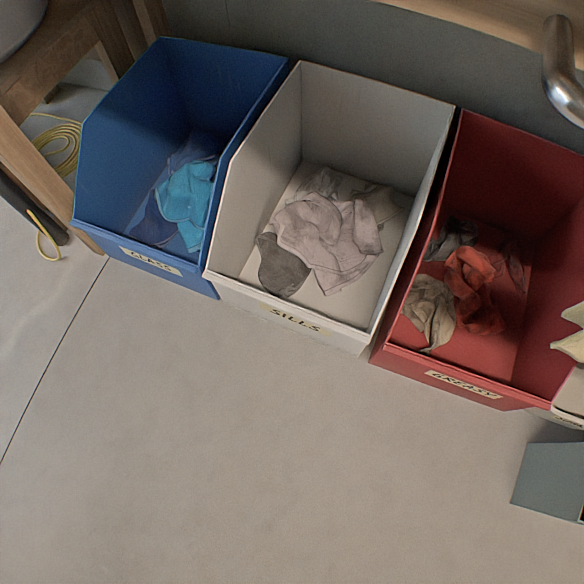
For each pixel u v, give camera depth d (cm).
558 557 72.0
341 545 76.5
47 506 79.6
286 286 96.0
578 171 73.2
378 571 74.0
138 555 75.9
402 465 82.5
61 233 98.1
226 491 81.4
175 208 99.8
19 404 88.9
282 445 85.0
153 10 81.2
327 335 83.7
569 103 12.0
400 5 16.9
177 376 91.3
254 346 93.6
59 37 76.8
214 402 88.9
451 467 81.7
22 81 73.3
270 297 76.0
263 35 86.7
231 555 76.1
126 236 105.3
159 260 80.3
